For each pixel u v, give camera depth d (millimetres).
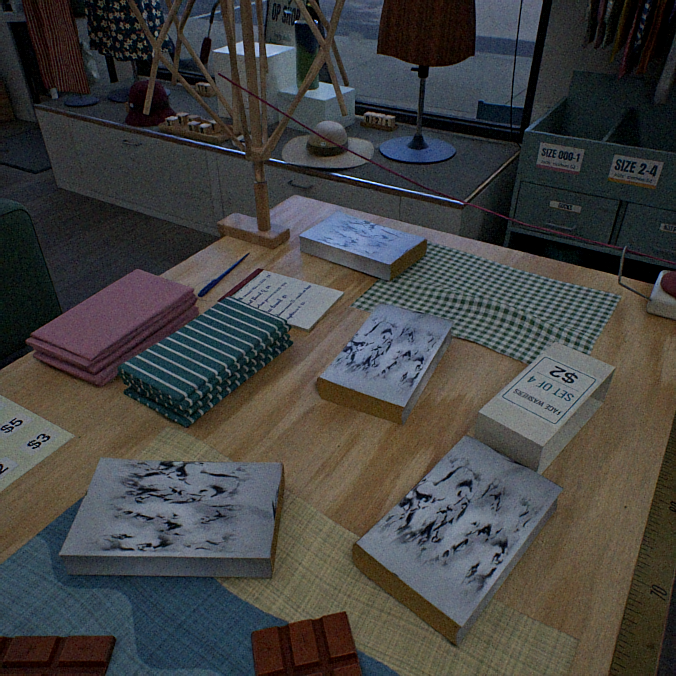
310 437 658
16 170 3707
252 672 462
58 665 463
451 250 995
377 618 495
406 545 512
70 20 2958
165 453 639
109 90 3461
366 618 495
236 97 758
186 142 2798
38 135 4203
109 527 531
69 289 2618
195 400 658
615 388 722
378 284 910
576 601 508
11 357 2241
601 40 2167
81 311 777
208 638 483
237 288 891
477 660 469
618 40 2082
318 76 2865
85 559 517
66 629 490
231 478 572
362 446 648
